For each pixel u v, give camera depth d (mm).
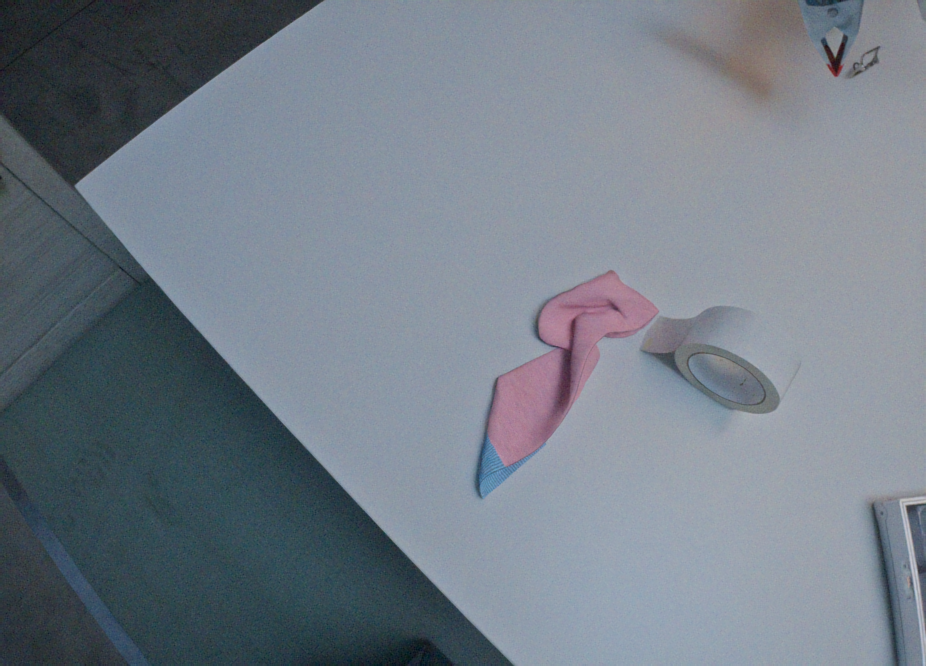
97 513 1278
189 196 604
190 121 641
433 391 523
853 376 519
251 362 537
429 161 612
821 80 647
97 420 1356
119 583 1222
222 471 1309
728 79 647
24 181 1027
